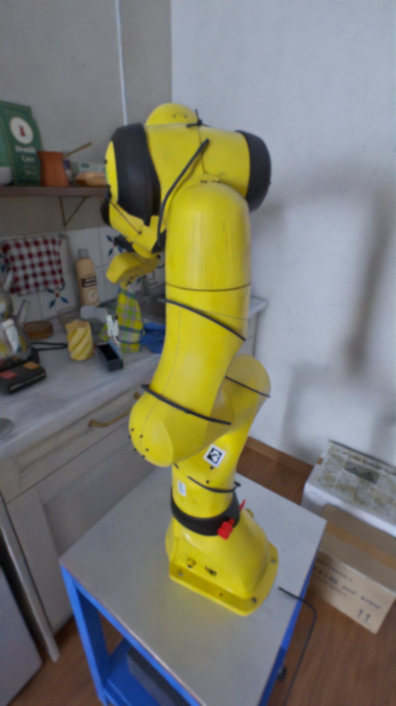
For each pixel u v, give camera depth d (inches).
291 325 58.21
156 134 14.79
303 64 43.65
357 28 39.24
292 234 52.44
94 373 34.86
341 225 47.80
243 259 14.61
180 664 18.95
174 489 21.97
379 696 38.37
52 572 35.63
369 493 50.45
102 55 44.61
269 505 28.58
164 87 54.36
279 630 20.49
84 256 48.41
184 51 52.30
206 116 53.92
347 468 54.90
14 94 37.73
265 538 23.39
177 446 16.02
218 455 20.55
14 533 30.09
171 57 53.80
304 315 56.10
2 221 40.46
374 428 55.85
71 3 39.80
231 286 14.69
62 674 39.67
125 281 38.89
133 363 36.97
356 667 40.67
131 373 34.98
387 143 41.39
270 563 23.80
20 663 35.85
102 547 25.02
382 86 39.76
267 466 69.93
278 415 67.11
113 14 44.24
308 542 25.63
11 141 35.63
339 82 42.07
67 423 31.42
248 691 17.98
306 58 43.22
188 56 52.20
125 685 32.59
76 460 33.78
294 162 48.53
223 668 18.83
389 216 43.97
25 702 37.47
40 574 34.23
